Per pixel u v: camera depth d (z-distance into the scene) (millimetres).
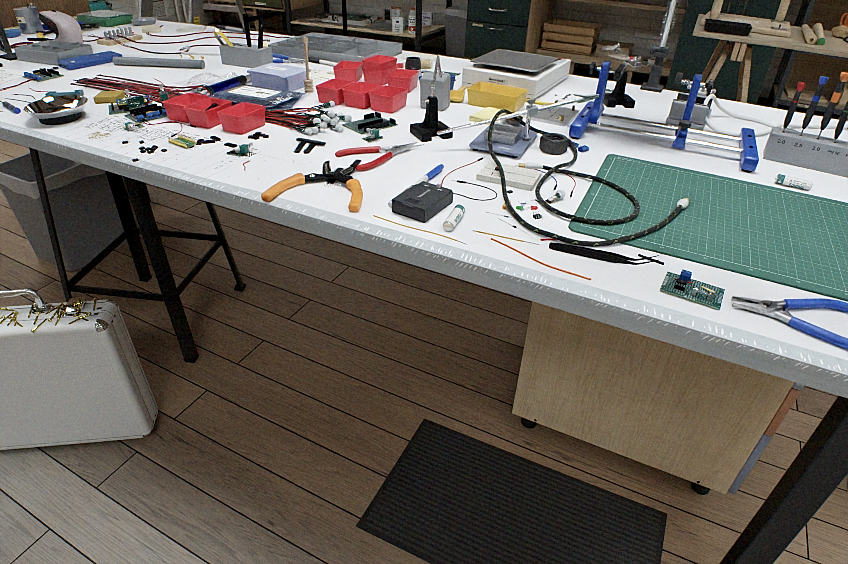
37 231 1782
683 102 971
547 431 1329
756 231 655
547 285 552
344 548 1069
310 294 1772
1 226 2094
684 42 3476
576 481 1208
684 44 3482
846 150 801
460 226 649
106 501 1132
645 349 1035
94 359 1100
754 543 689
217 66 1276
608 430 1186
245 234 2082
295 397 1400
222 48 1268
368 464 1237
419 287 1821
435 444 1284
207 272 1862
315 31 5523
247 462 1230
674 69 3587
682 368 1017
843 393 461
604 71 894
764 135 970
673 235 640
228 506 1136
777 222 677
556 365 1160
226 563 1034
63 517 1096
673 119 990
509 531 1104
